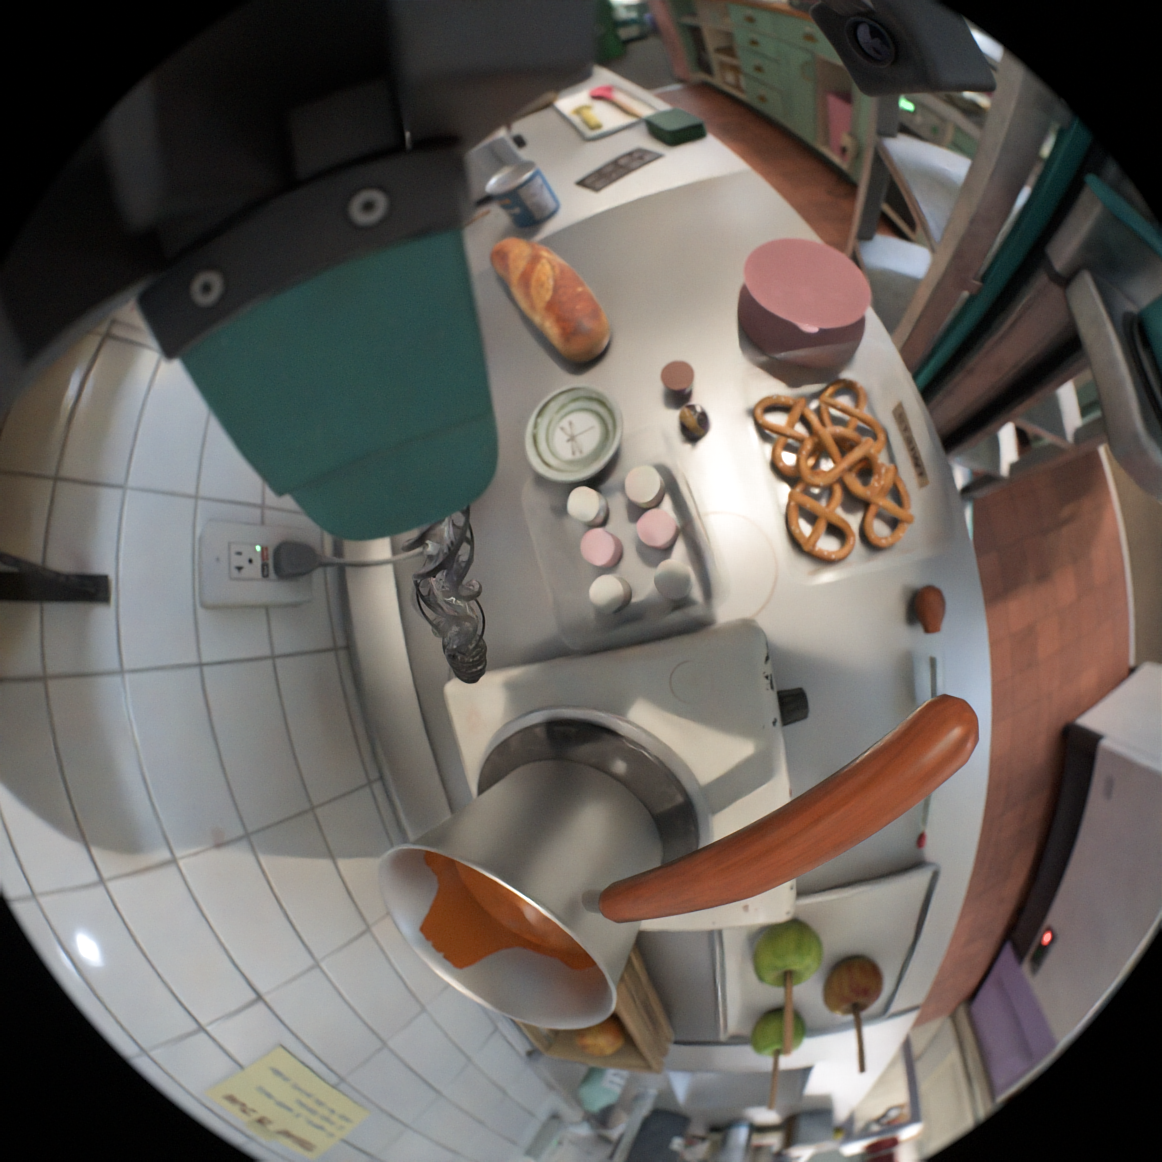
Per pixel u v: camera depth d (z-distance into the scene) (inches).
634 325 12.81
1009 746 27.53
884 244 15.57
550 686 10.71
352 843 10.99
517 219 14.11
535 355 14.34
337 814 11.01
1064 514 24.56
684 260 12.05
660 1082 10.22
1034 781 24.03
